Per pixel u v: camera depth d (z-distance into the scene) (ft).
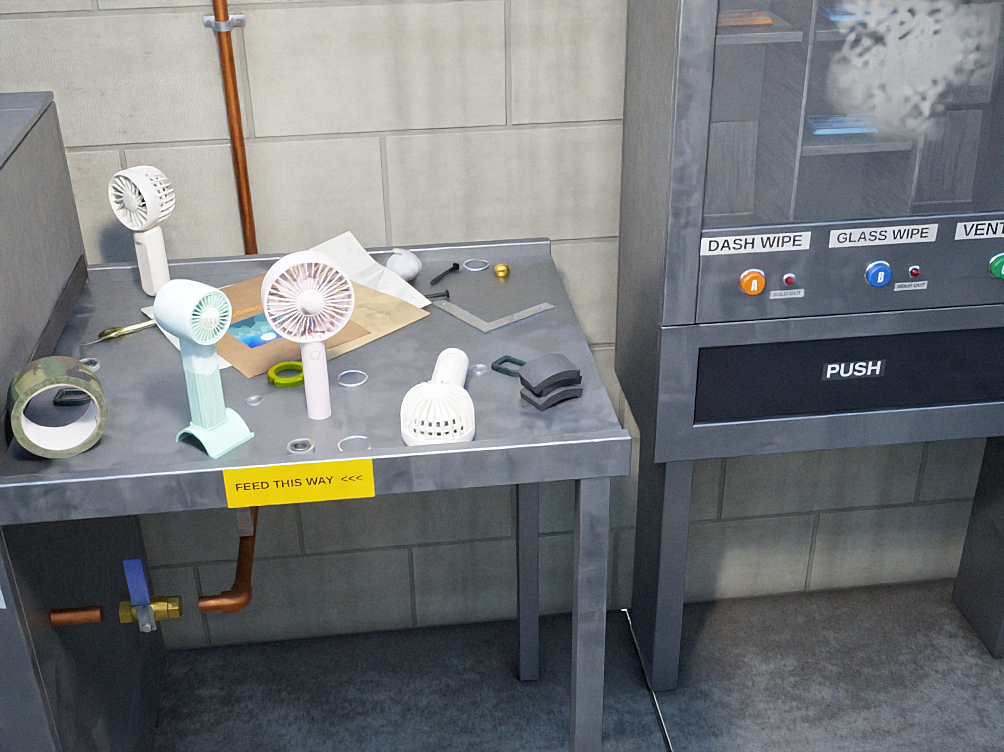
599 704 4.924
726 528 7.633
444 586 7.589
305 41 5.840
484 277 5.739
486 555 7.508
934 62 5.205
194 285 4.153
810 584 7.950
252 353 5.055
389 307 5.433
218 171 6.104
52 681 4.715
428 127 6.123
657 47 5.371
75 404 4.694
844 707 7.044
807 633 7.622
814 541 7.773
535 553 6.813
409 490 4.286
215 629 7.537
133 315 5.425
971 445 7.544
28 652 4.444
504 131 6.182
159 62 5.806
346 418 4.581
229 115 5.848
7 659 4.439
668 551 6.662
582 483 4.371
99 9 5.654
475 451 4.239
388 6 5.806
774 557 7.799
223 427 4.415
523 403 4.661
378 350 5.080
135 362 5.017
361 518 7.257
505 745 6.822
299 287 4.302
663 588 6.789
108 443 4.446
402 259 5.630
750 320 5.724
